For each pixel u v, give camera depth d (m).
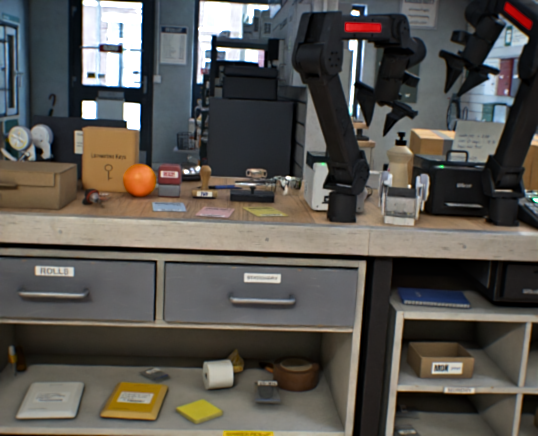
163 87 8.255
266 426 1.539
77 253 1.412
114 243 1.378
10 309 1.407
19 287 1.400
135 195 1.627
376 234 1.412
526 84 1.413
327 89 1.345
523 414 1.767
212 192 1.660
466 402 1.818
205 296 1.431
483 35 1.589
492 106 7.144
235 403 1.641
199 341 1.898
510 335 1.593
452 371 1.566
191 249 1.469
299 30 1.349
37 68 8.114
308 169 1.650
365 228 1.411
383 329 1.479
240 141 3.442
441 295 1.580
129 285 1.415
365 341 1.503
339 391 1.616
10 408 1.557
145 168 1.614
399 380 1.543
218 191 1.787
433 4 8.285
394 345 1.498
